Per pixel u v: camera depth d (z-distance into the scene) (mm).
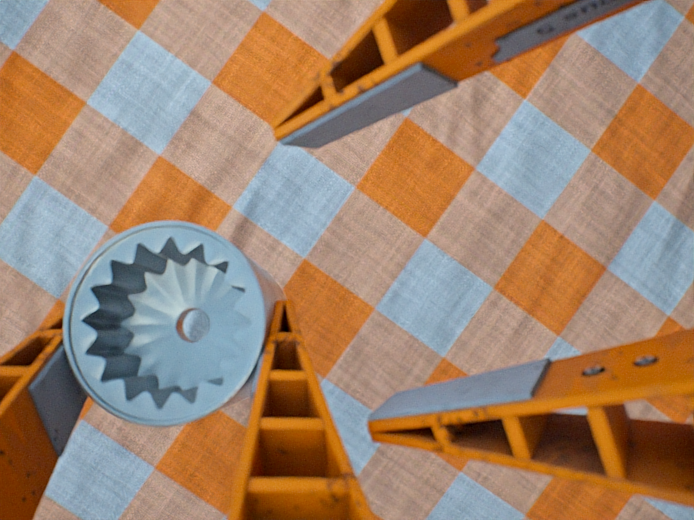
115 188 199
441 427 96
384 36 91
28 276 199
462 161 206
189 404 115
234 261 120
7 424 99
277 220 203
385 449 210
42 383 109
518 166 208
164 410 115
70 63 196
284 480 86
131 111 198
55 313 200
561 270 210
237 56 199
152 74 198
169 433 204
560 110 207
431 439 98
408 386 209
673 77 210
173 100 199
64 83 196
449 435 97
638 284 213
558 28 93
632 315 213
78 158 198
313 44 201
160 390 123
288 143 108
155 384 134
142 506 205
